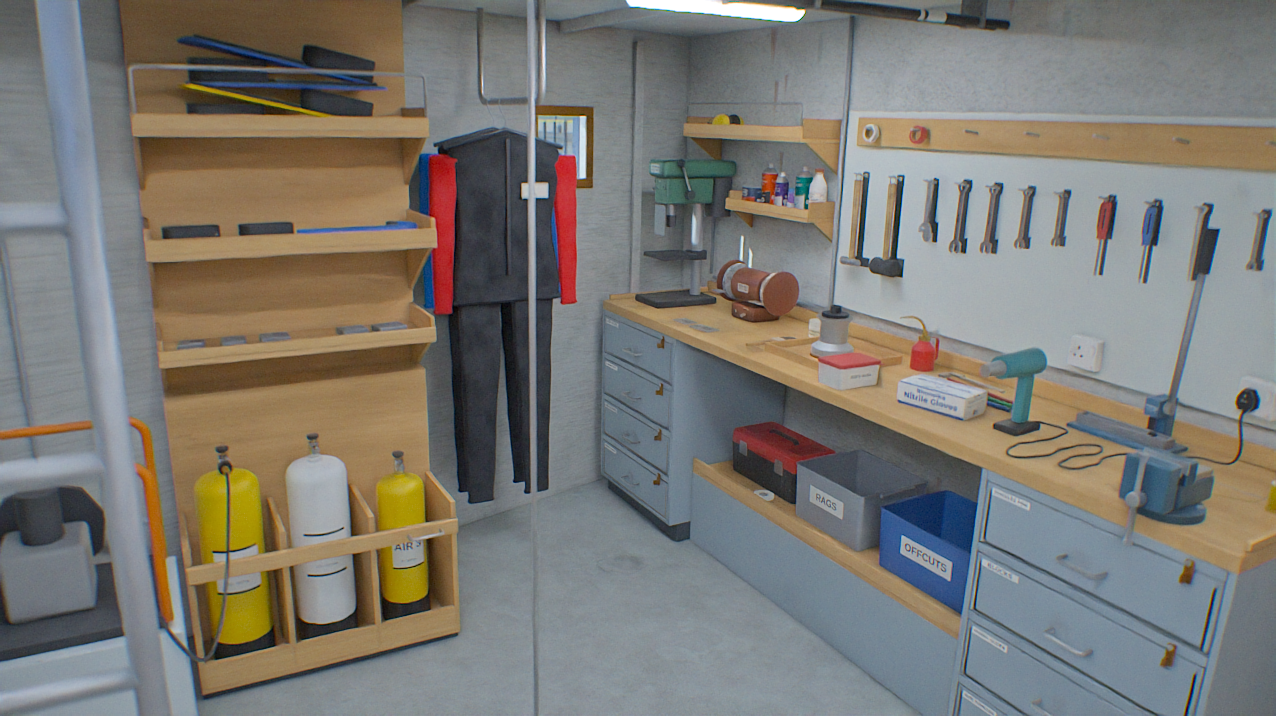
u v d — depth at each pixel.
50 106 0.831
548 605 3.160
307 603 2.735
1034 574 2.089
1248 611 1.738
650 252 3.843
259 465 2.749
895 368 2.930
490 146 3.085
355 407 2.854
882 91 3.102
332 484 2.660
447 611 2.879
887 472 3.165
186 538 2.498
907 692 2.652
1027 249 2.637
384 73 2.519
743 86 3.797
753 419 3.706
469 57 3.330
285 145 2.674
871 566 2.739
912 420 2.412
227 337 2.620
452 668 2.779
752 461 3.458
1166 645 1.815
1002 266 2.722
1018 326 2.695
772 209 3.487
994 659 2.221
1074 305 2.520
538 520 3.829
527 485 3.505
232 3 2.512
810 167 3.480
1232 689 1.794
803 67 3.449
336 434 2.845
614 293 4.106
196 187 2.583
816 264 3.513
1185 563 1.753
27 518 1.982
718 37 3.915
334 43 2.671
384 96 2.780
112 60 2.410
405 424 2.950
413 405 2.948
